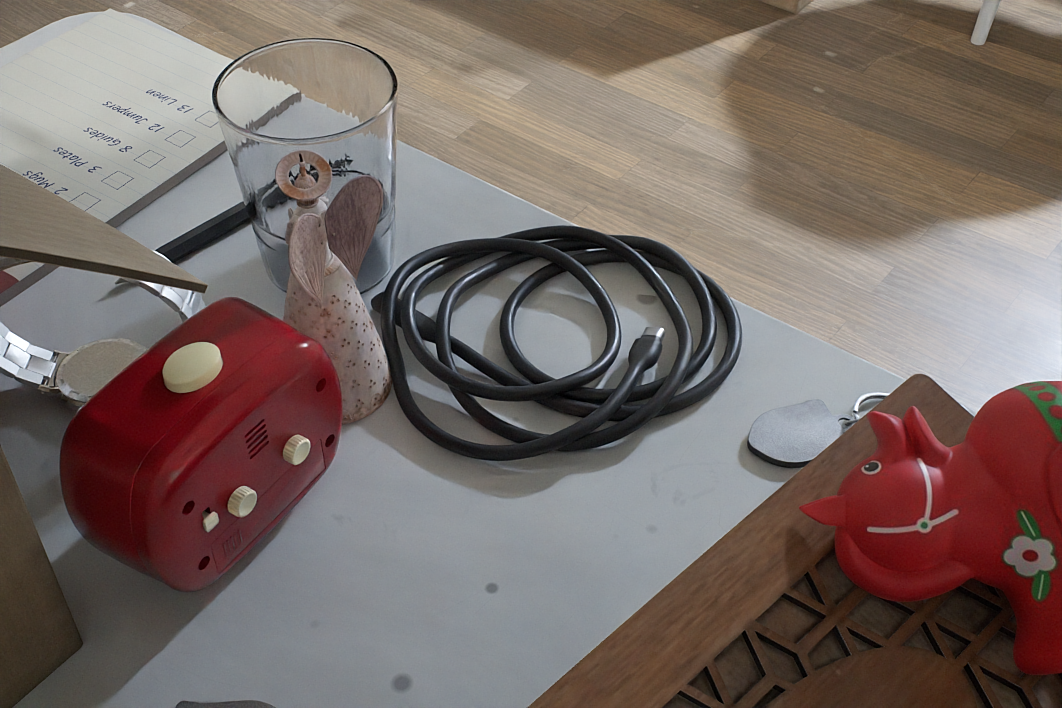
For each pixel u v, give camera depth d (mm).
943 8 2228
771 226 1829
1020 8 2223
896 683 413
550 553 523
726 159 1940
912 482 405
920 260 1776
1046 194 1874
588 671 394
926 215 1843
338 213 520
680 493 544
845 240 1807
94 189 677
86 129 714
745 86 2074
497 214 675
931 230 1820
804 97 2050
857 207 1857
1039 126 1988
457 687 481
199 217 673
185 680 484
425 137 1983
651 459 557
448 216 674
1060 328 1682
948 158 1936
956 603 436
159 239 661
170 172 687
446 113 2027
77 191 676
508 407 579
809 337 609
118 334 613
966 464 407
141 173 686
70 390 574
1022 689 421
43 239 417
